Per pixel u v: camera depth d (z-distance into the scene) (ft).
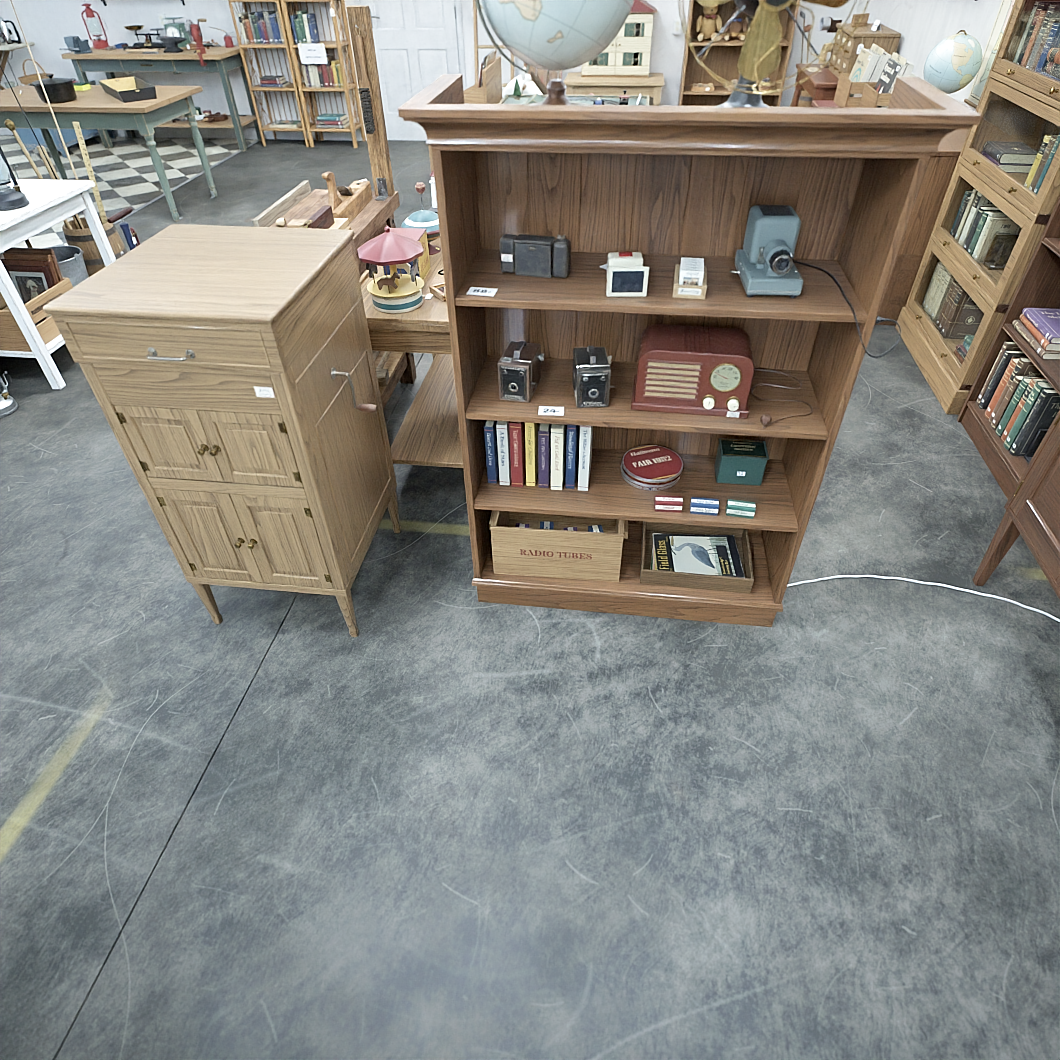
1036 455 6.520
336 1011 4.671
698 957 4.883
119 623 7.294
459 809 5.719
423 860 5.413
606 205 5.628
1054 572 6.134
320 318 5.560
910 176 4.320
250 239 5.883
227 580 6.714
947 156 10.473
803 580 7.624
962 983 4.742
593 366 5.729
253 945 4.980
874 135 4.131
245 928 5.065
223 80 21.025
